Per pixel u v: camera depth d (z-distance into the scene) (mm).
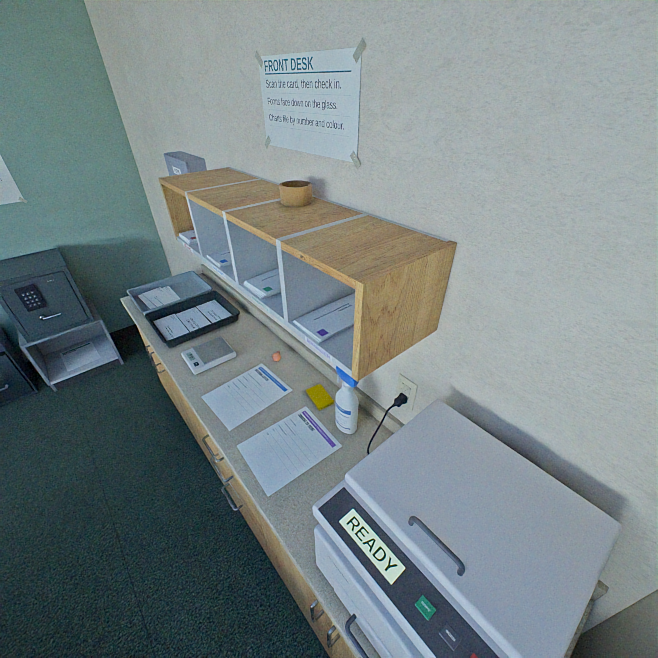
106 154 2254
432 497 639
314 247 685
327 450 1099
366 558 583
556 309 607
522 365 702
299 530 905
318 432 1156
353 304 884
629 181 467
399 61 649
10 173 2005
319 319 829
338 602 779
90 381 2479
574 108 482
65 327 2220
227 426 1177
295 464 1059
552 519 606
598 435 638
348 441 1128
